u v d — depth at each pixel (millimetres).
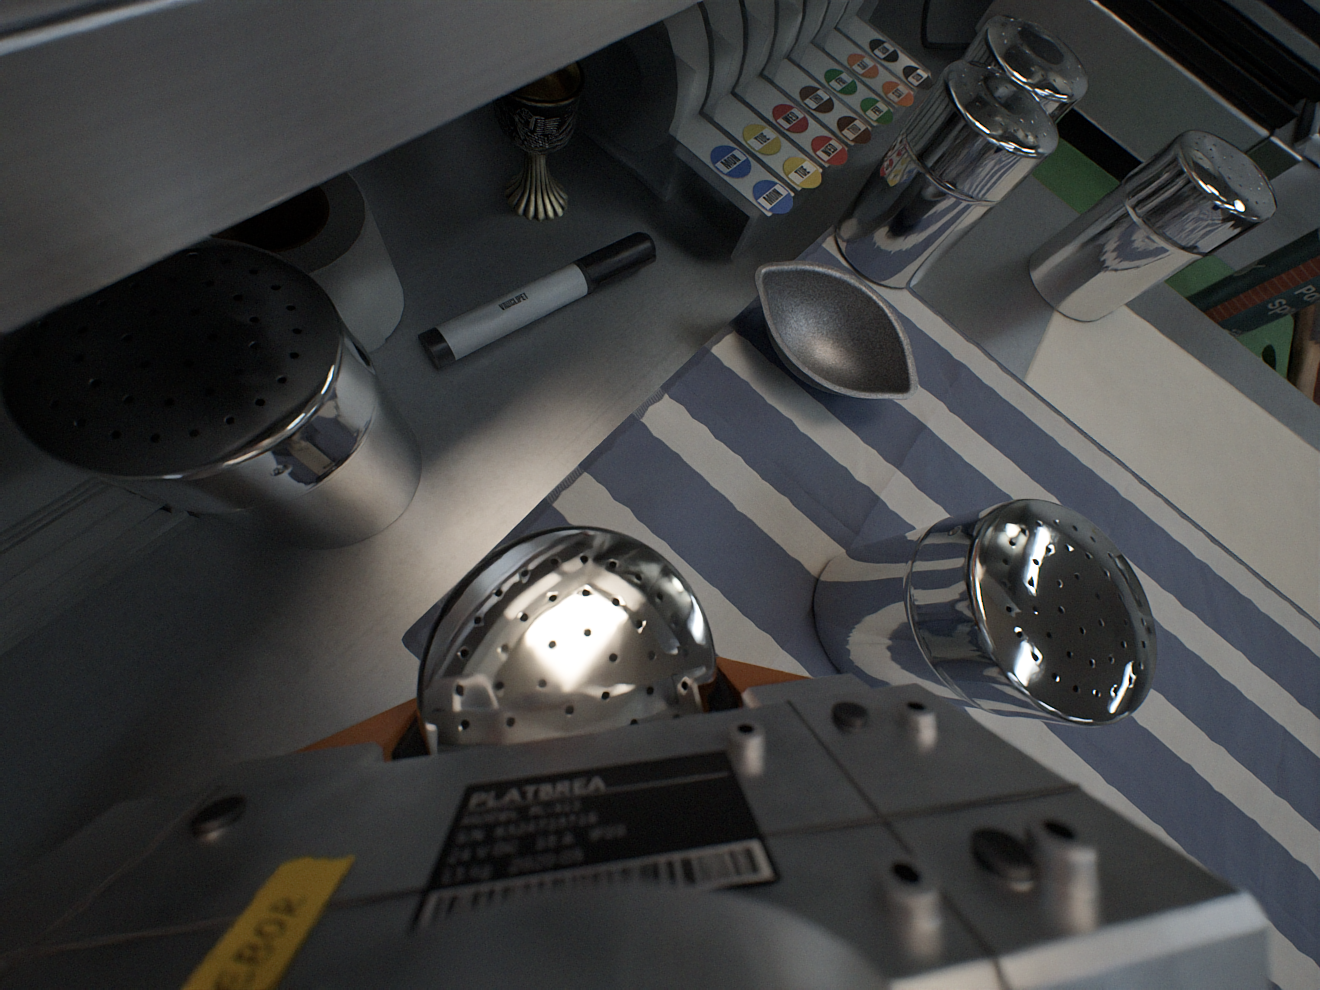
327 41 60
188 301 115
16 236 51
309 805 68
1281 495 331
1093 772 231
